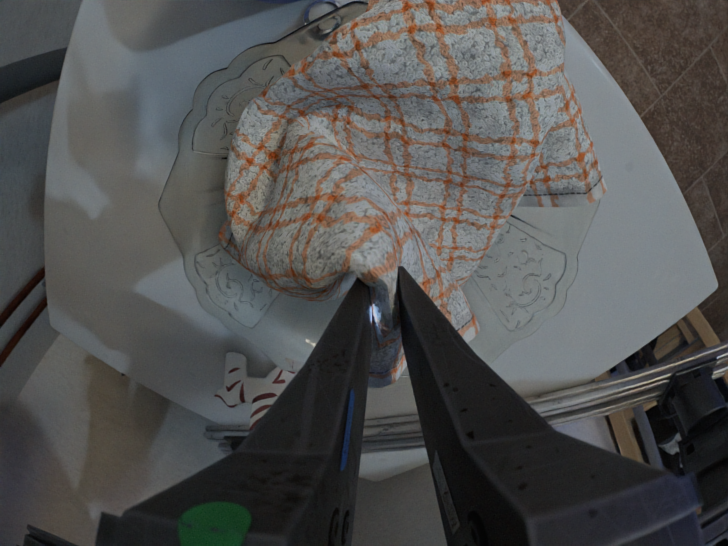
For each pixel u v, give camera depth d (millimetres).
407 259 108
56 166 221
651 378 322
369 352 93
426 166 152
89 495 478
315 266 97
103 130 204
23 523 340
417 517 478
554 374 345
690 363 309
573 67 167
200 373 385
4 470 372
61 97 184
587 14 714
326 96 137
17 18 147
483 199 159
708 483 197
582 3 696
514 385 358
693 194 1002
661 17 655
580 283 267
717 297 1304
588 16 717
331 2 156
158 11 155
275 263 114
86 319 347
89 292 316
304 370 67
